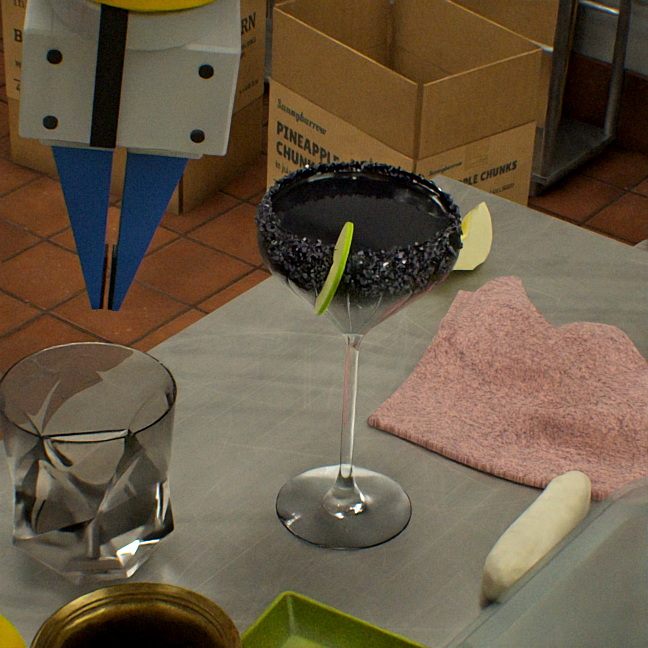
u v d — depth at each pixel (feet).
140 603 2.429
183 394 3.492
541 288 3.881
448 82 8.508
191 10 2.318
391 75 8.536
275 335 3.681
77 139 2.445
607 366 3.590
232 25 2.397
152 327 9.224
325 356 3.624
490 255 3.990
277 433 3.398
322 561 3.092
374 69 8.622
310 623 2.901
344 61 8.786
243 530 3.153
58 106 2.406
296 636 2.904
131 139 2.450
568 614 3.004
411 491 3.266
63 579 3.024
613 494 3.255
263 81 10.573
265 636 2.862
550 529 3.064
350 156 8.980
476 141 8.815
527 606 3.016
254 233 10.077
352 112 8.860
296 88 9.164
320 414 3.455
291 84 9.187
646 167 10.953
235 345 3.644
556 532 3.072
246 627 2.944
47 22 2.339
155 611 2.427
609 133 10.955
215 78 2.387
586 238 4.072
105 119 2.413
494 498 3.259
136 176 2.578
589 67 11.051
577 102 11.206
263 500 3.226
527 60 8.792
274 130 9.428
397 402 3.469
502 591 2.984
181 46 2.352
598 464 3.329
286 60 9.158
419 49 9.571
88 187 2.588
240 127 10.493
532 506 3.119
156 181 2.586
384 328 3.721
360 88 8.752
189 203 10.229
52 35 2.329
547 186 10.645
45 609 2.959
